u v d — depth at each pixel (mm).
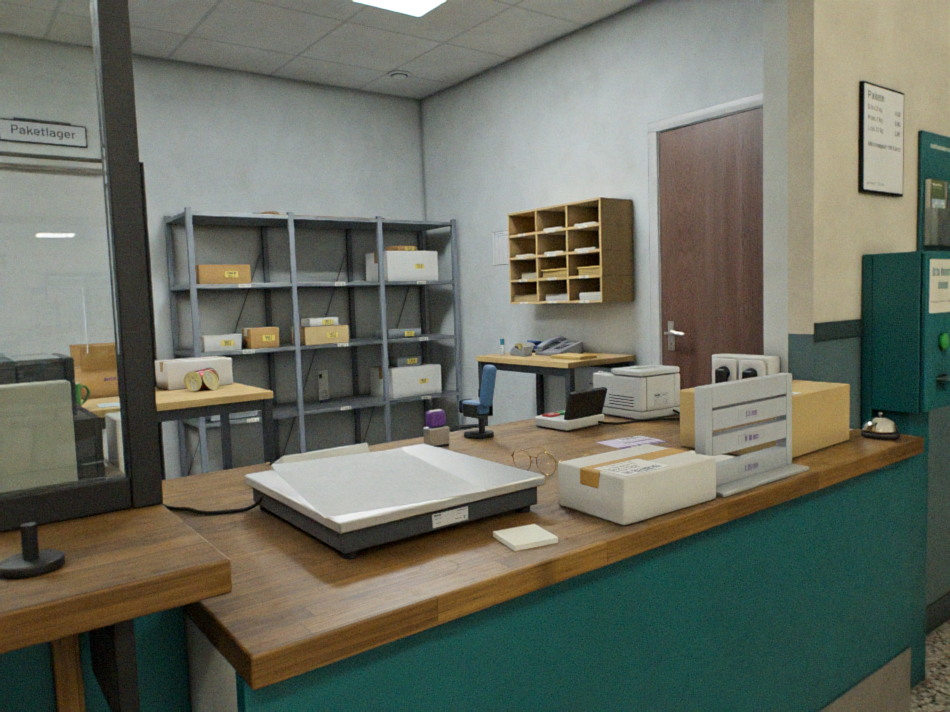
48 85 3935
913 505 2158
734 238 3375
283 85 4719
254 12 3646
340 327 4554
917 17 2304
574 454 1736
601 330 4069
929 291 2030
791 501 1496
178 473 4430
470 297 5033
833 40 2005
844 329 2096
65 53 3977
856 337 2156
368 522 1074
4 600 714
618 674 1197
